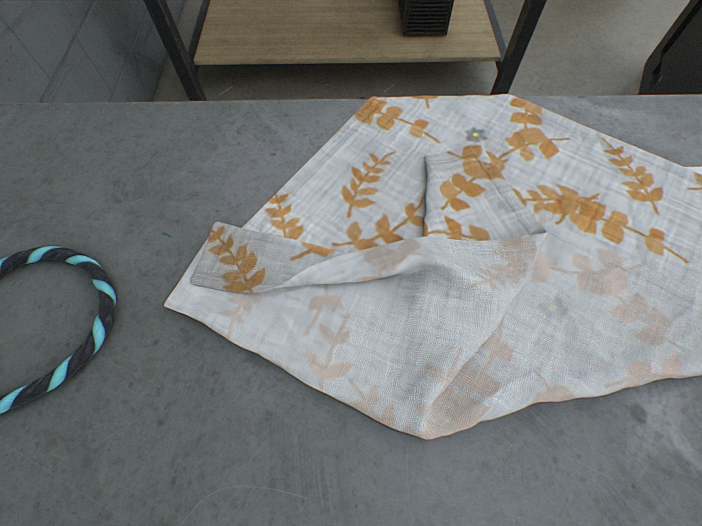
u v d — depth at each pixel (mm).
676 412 232
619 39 1792
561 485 214
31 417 230
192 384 239
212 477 215
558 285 269
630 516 207
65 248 274
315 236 288
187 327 256
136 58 1470
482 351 246
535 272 273
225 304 261
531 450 222
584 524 205
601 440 225
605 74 1675
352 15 1538
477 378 235
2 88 898
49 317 259
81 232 291
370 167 320
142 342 251
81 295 267
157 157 326
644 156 326
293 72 1675
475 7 1567
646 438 225
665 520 206
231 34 1477
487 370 237
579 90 1626
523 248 273
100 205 302
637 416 231
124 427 227
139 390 237
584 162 323
